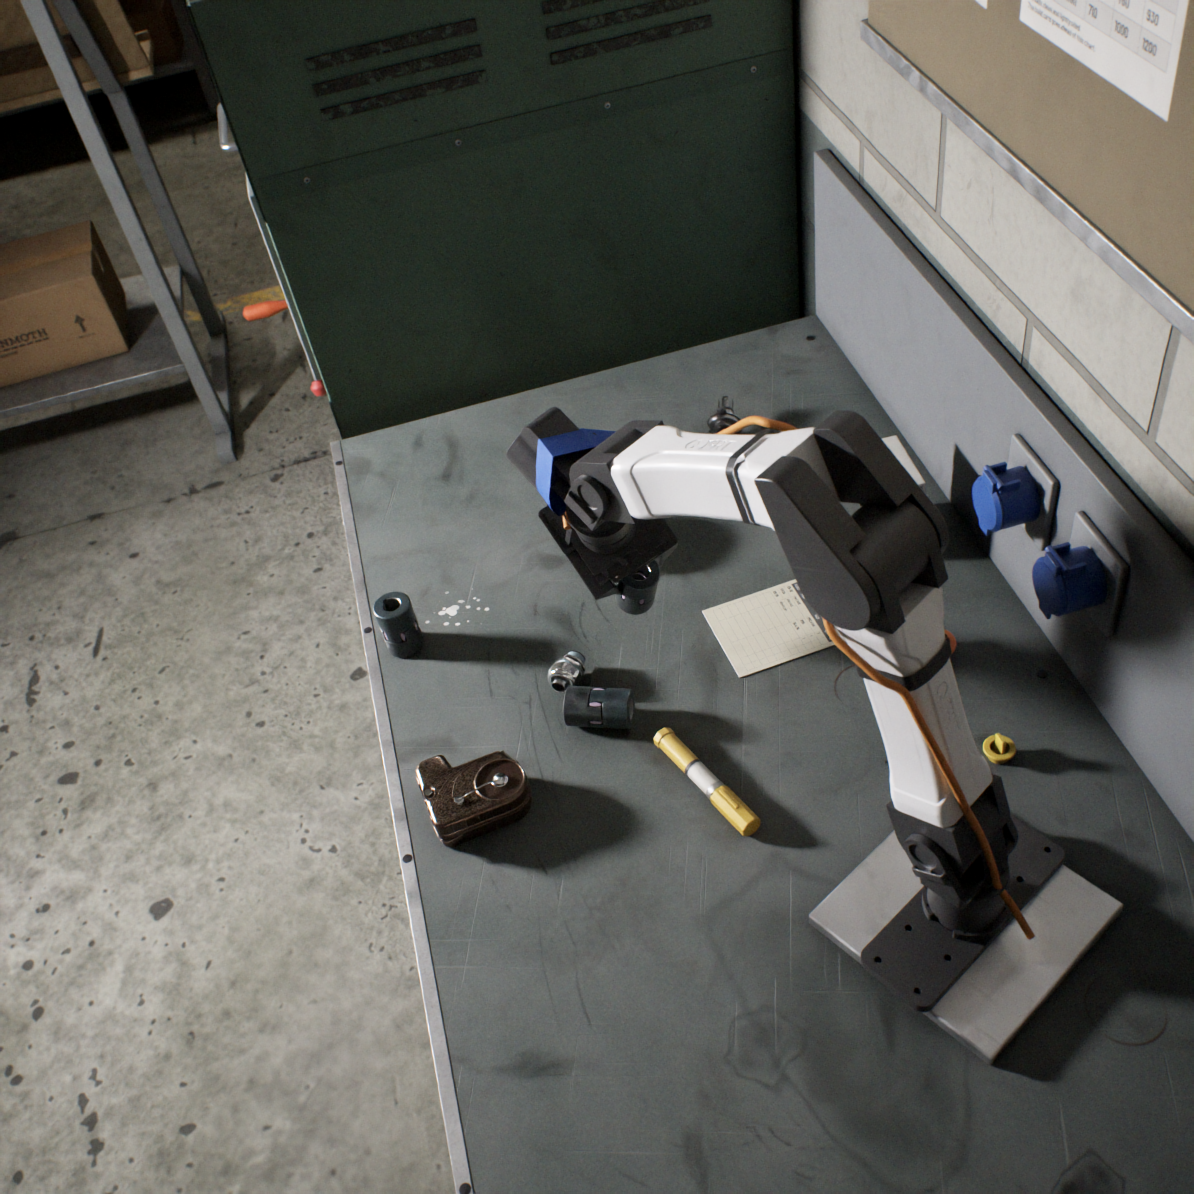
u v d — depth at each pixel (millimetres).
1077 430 1141
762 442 887
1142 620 1080
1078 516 1125
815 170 1568
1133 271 947
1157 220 906
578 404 1660
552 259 1683
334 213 1564
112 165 2679
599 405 1652
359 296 1650
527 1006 1080
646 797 1213
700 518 1475
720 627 1350
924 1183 938
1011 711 1224
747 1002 1056
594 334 1781
